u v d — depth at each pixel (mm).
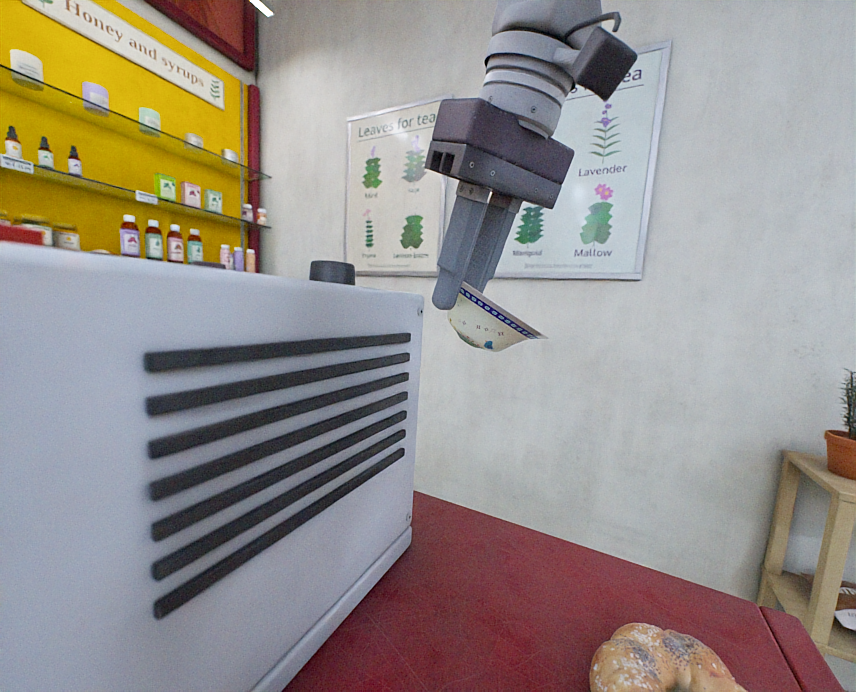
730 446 1122
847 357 987
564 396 1341
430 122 1491
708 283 1115
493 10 1348
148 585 131
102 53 1373
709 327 1123
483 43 1375
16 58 1093
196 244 1586
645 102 1144
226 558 157
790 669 234
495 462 1490
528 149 263
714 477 1148
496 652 232
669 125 1129
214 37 1701
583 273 1265
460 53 1420
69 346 105
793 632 261
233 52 1788
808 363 1024
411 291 1610
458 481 1577
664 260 1163
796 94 992
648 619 264
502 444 1469
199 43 1691
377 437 259
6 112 1178
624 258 1205
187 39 1644
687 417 1168
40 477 102
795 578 1052
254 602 176
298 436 184
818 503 1038
